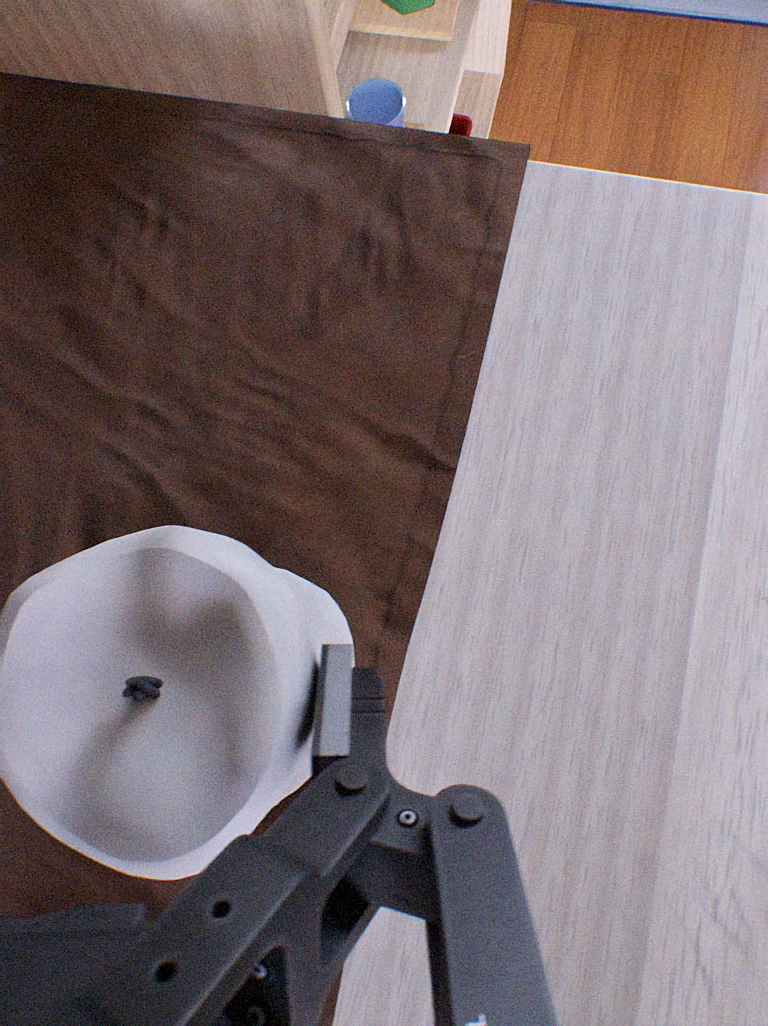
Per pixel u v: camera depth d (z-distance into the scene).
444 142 0.248
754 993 0.181
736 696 0.198
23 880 0.201
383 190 0.245
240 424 0.229
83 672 0.145
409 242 0.240
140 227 0.250
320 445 0.225
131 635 0.147
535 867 0.192
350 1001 0.188
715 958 0.183
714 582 0.206
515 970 0.083
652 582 0.207
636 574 0.208
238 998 0.099
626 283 0.230
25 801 0.140
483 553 0.213
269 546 0.218
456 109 1.104
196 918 0.083
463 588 0.211
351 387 0.229
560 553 0.211
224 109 0.259
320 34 0.283
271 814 0.200
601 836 0.192
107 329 0.241
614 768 0.196
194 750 0.137
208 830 0.129
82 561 0.149
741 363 0.221
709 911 0.186
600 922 0.187
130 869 0.131
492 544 0.214
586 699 0.201
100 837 0.134
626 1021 0.182
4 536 0.227
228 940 0.081
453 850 0.098
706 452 0.215
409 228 0.241
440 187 0.244
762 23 1.048
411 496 0.219
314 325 0.235
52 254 0.250
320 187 0.248
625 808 0.193
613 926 0.187
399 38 0.728
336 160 0.250
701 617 0.204
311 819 0.103
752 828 0.190
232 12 0.274
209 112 0.259
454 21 0.724
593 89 1.185
